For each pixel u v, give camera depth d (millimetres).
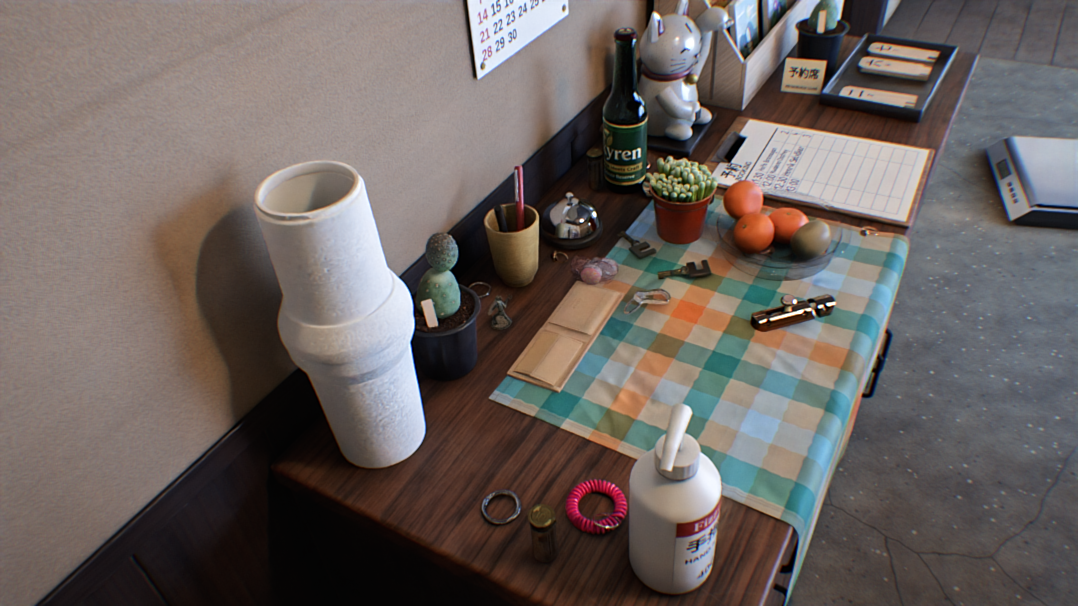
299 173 657
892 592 1552
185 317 664
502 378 873
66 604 637
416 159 876
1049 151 2584
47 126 523
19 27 492
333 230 610
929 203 2545
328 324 660
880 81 1350
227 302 699
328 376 685
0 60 488
